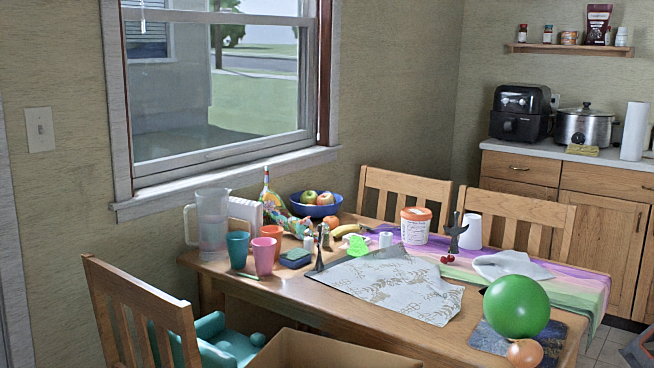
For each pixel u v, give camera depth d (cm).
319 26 241.3
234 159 213.0
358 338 155.0
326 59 242.7
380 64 278.2
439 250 196.1
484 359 131.2
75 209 155.3
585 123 294.3
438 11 321.7
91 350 167.4
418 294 160.5
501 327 134.9
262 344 168.6
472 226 195.9
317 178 249.7
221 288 183.9
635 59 303.3
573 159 283.6
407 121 313.0
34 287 149.3
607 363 265.4
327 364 125.9
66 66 146.3
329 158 253.3
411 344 138.5
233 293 181.0
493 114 310.4
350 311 152.1
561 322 148.9
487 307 137.5
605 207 281.5
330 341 124.1
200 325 167.3
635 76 304.9
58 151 148.4
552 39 325.0
